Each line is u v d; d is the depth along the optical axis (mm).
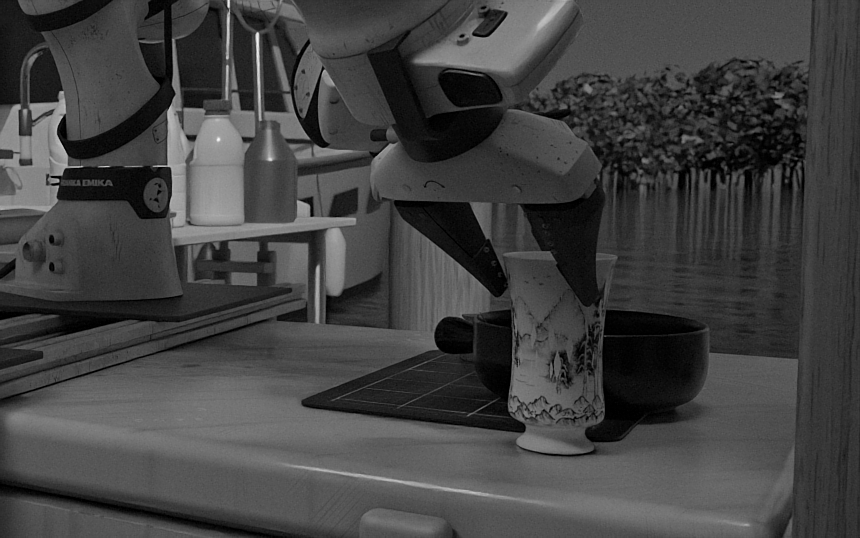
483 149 638
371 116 636
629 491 635
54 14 1188
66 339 1012
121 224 1243
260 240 2876
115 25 1208
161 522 787
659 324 902
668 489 639
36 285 1313
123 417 835
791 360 1048
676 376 798
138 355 1087
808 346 554
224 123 2482
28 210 2058
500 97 578
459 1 601
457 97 595
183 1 1280
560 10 581
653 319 907
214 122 2482
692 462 696
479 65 575
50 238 1269
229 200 2470
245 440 761
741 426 789
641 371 792
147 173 1245
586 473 673
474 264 731
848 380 545
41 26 1207
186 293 1304
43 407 872
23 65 2697
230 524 768
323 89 863
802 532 561
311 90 969
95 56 1219
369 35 601
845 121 539
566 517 627
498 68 568
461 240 722
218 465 748
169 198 1275
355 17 600
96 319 1246
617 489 640
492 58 574
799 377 559
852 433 546
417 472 683
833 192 544
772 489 641
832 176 544
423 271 3582
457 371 990
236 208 2481
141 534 785
